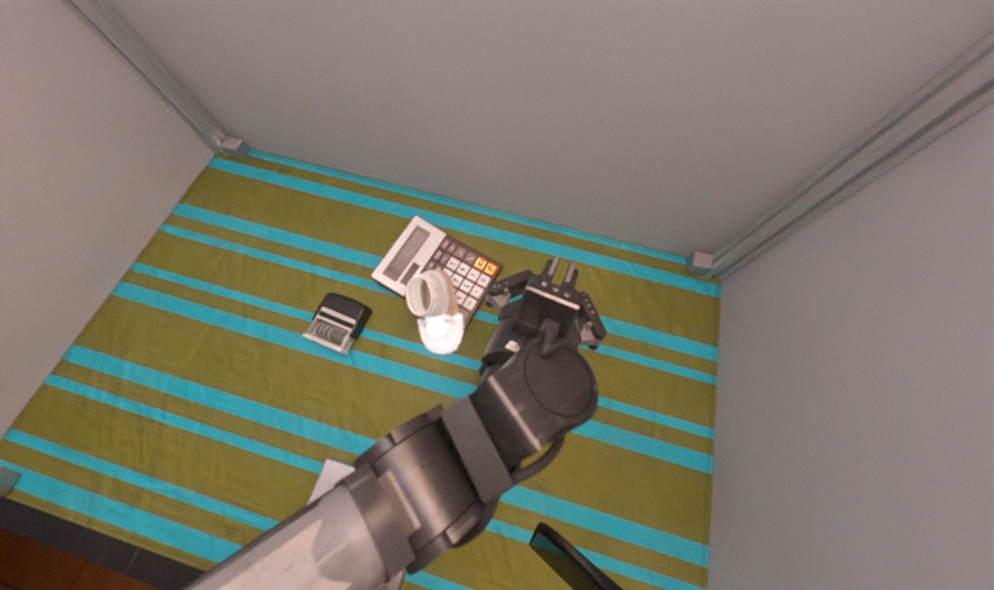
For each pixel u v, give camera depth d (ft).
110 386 1.717
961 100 0.933
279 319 1.856
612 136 1.431
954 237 0.906
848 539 0.967
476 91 1.416
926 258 0.959
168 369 1.752
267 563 0.558
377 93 1.568
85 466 1.588
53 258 1.637
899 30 0.902
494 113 1.490
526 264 1.998
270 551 0.569
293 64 1.551
